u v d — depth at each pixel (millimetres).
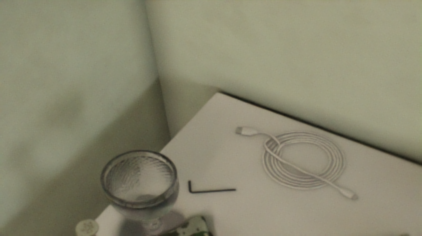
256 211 985
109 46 1042
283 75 1039
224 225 972
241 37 1016
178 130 1349
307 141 1058
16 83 899
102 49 1030
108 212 995
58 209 1149
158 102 1269
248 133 1070
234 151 1057
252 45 1018
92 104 1081
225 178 1025
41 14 875
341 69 962
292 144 1060
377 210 976
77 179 1154
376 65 920
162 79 1224
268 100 1112
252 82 1094
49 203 1115
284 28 953
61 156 1077
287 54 995
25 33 867
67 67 977
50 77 955
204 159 1049
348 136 1081
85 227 825
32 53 897
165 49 1142
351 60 937
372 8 842
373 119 1016
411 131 994
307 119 1100
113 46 1051
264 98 1113
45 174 1063
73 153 1103
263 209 986
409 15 822
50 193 1103
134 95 1180
